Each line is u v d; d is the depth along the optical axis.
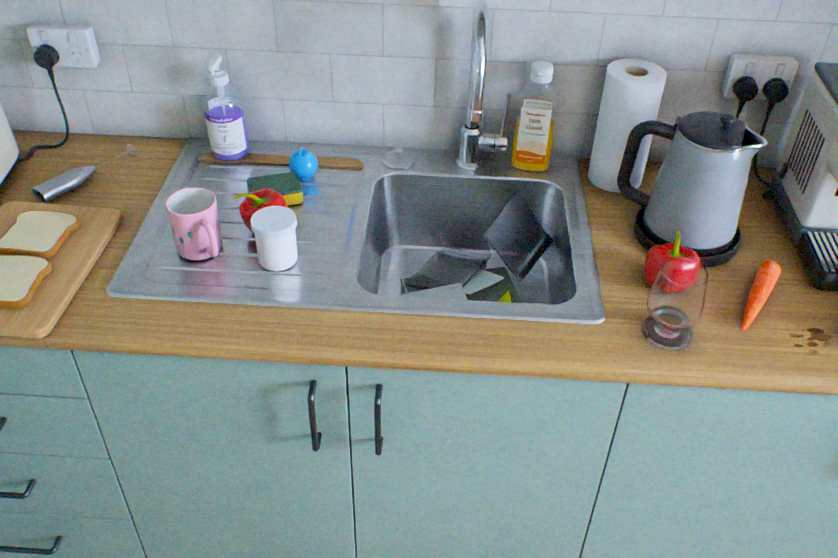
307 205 1.493
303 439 1.357
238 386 1.281
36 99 1.623
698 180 1.291
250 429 1.349
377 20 1.474
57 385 1.307
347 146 1.642
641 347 1.218
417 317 1.260
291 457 1.391
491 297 1.526
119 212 1.431
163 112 1.624
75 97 1.615
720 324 1.261
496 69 1.520
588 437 1.308
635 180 1.530
